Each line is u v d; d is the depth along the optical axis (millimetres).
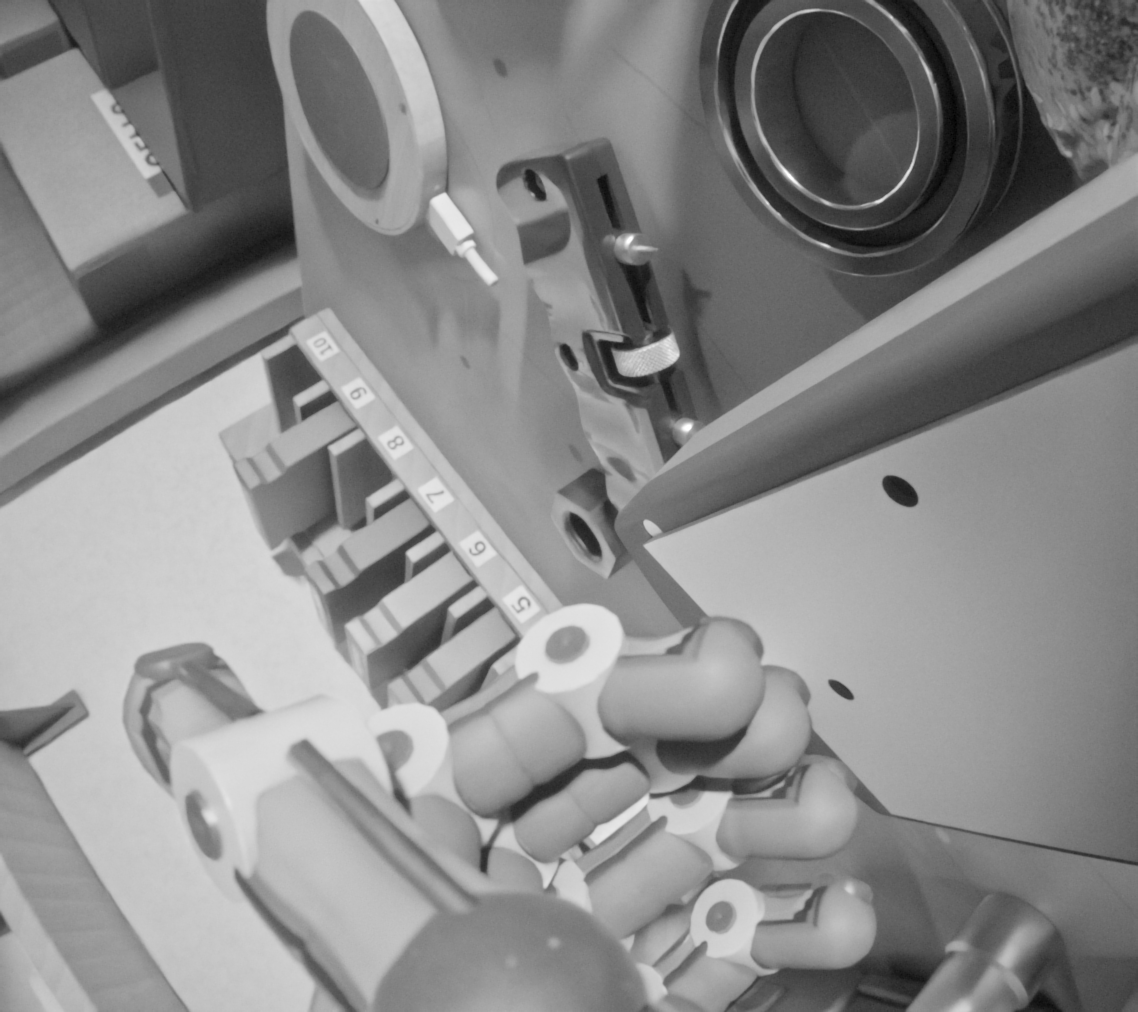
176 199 489
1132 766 85
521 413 312
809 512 100
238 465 393
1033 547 75
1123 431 58
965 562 84
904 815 147
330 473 439
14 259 523
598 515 274
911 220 131
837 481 92
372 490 469
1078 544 70
